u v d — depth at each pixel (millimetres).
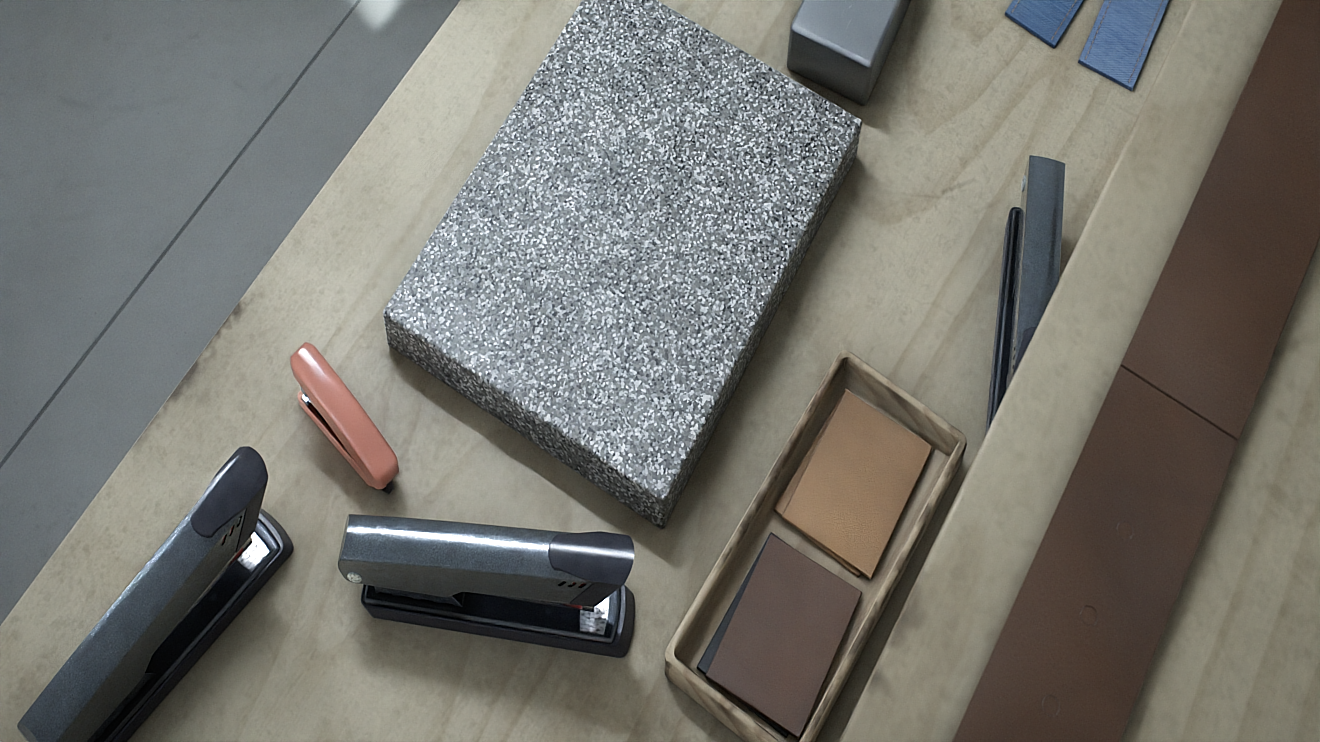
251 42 2316
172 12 2334
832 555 983
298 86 2285
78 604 963
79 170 2214
